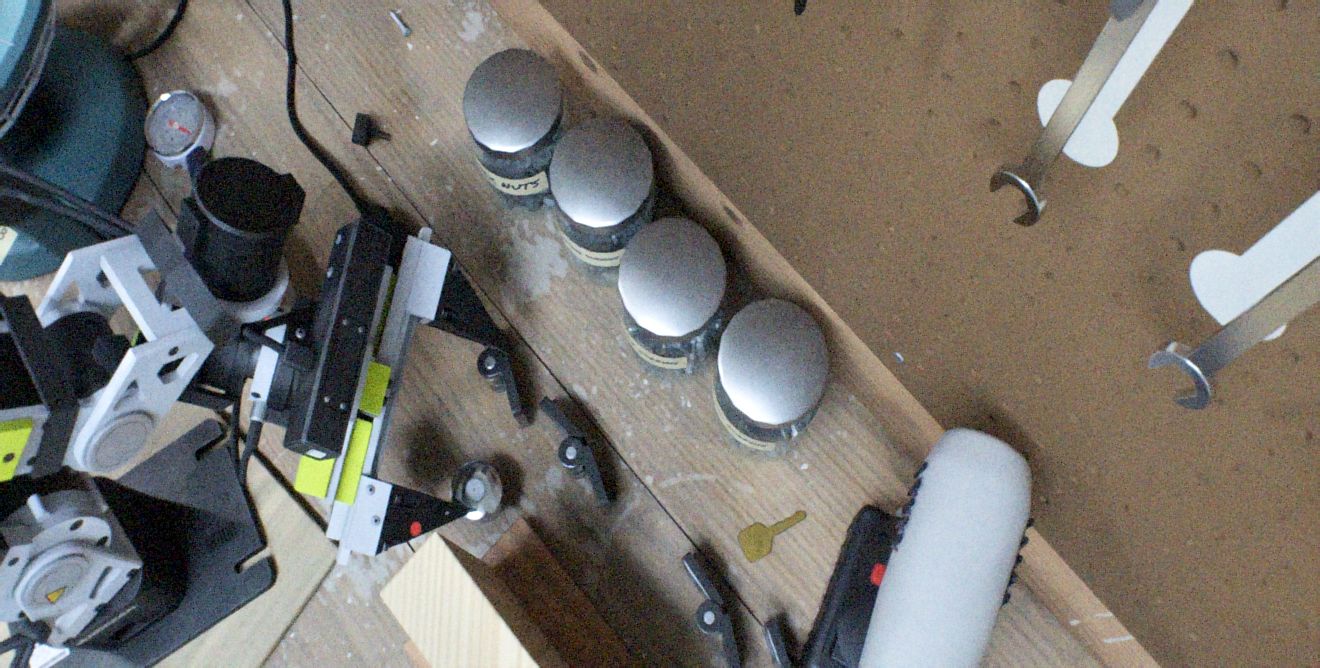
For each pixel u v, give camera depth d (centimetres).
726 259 76.0
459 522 71.7
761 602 68.8
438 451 73.3
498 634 51.9
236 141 81.8
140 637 68.5
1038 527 58.6
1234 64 26.2
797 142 52.2
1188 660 52.6
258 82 83.3
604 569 70.2
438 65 82.5
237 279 54.6
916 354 57.3
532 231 77.7
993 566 45.6
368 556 71.4
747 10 47.2
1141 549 49.1
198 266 54.3
